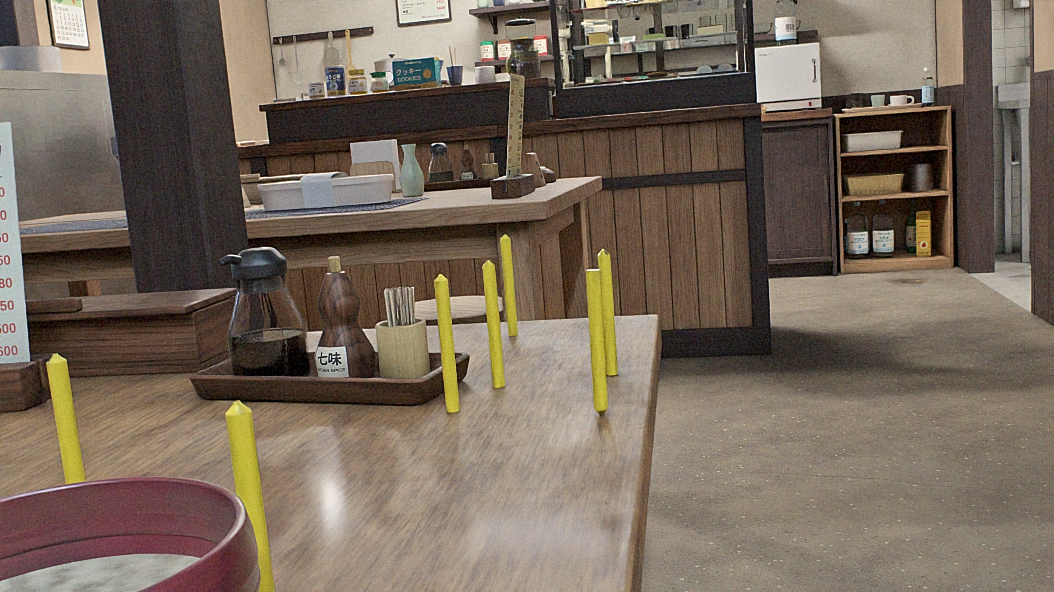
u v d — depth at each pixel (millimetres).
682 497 2204
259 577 283
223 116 1462
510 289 874
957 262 5001
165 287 1424
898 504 2063
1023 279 4511
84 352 848
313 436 617
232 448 343
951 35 4884
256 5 5788
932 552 1826
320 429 632
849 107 5370
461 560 416
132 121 1391
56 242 1807
